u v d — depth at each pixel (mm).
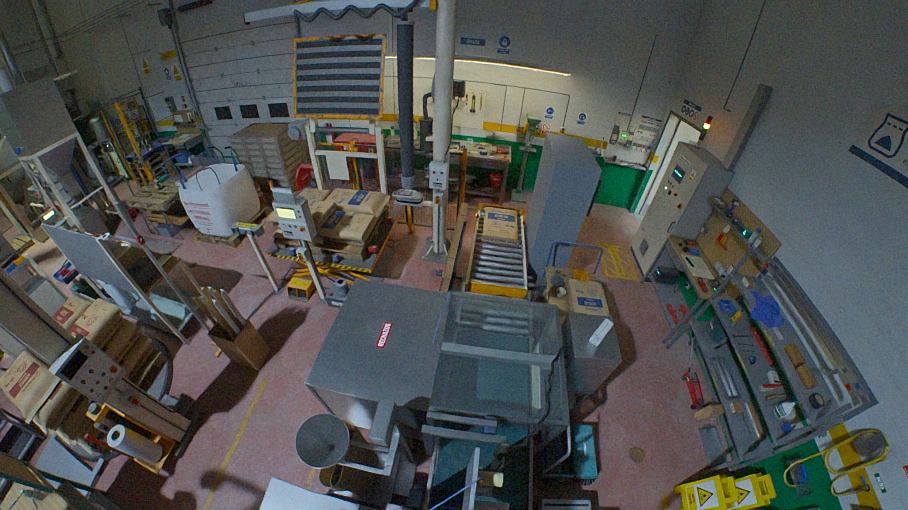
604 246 4700
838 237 1545
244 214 4077
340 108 3115
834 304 1530
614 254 4564
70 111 4914
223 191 3576
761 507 1656
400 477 2117
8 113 1661
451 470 1666
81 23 3184
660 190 3852
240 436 2130
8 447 1099
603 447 2394
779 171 2178
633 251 4594
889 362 1021
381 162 3606
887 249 1136
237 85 4666
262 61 4363
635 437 2456
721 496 1627
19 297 752
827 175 1645
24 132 1953
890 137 1073
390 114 5039
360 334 1869
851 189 1428
